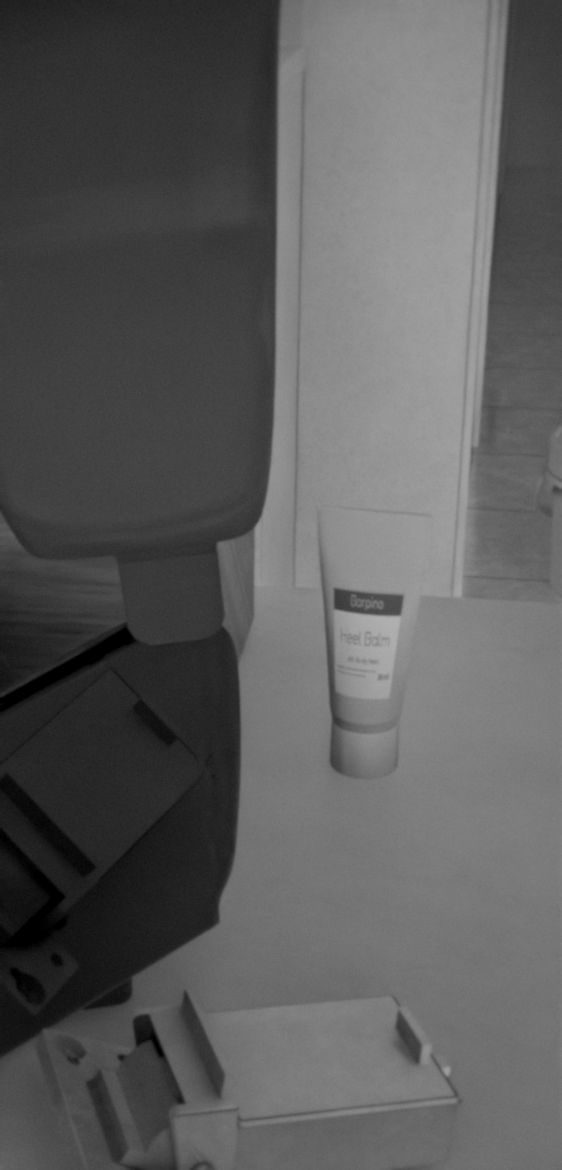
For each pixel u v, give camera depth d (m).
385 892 0.513
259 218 0.206
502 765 0.584
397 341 2.134
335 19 1.987
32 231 0.207
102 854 0.387
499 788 0.570
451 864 0.526
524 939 0.488
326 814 0.557
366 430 2.192
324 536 0.556
